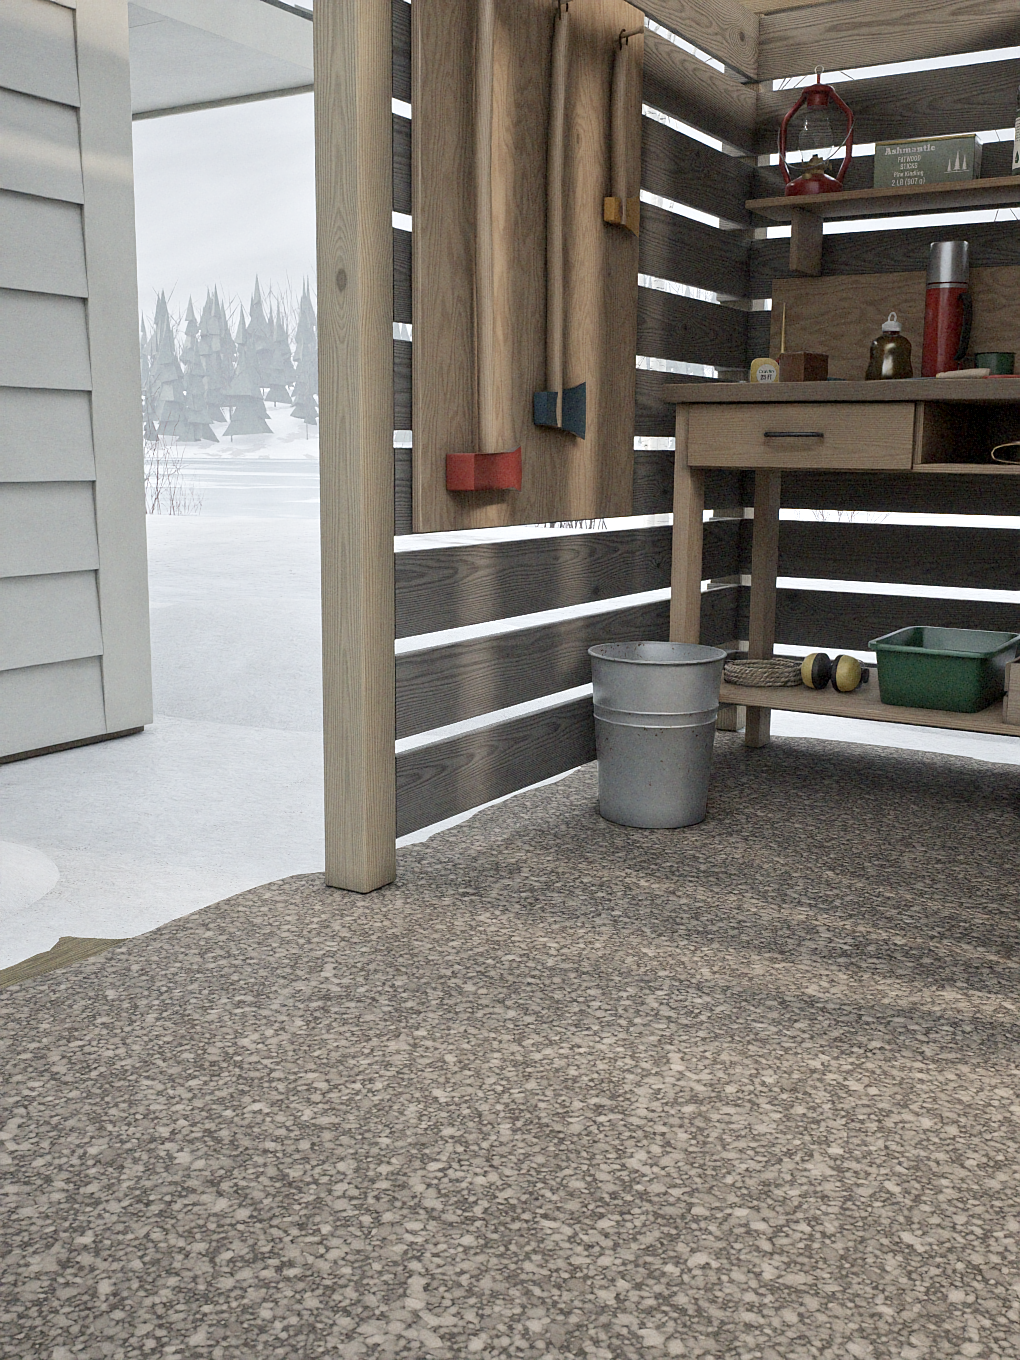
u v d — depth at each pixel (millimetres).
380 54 2105
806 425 2764
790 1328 1170
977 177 3017
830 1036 1754
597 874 2413
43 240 3140
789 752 3402
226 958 2001
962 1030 1778
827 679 3035
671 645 2873
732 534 3489
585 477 2748
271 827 2694
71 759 3256
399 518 2264
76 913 2191
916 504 3284
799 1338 1157
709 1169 1428
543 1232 1311
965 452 2960
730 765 3253
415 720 2362
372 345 2159
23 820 2726
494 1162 1438
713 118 3152
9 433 3112
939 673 2773
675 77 2967
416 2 2143
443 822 2743
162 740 3475
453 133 2249
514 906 2241
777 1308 1197
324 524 2221
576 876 2400
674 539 2966
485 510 2444
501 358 2440
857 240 3271
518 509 2540
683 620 2982
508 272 2432
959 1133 1509
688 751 2675
